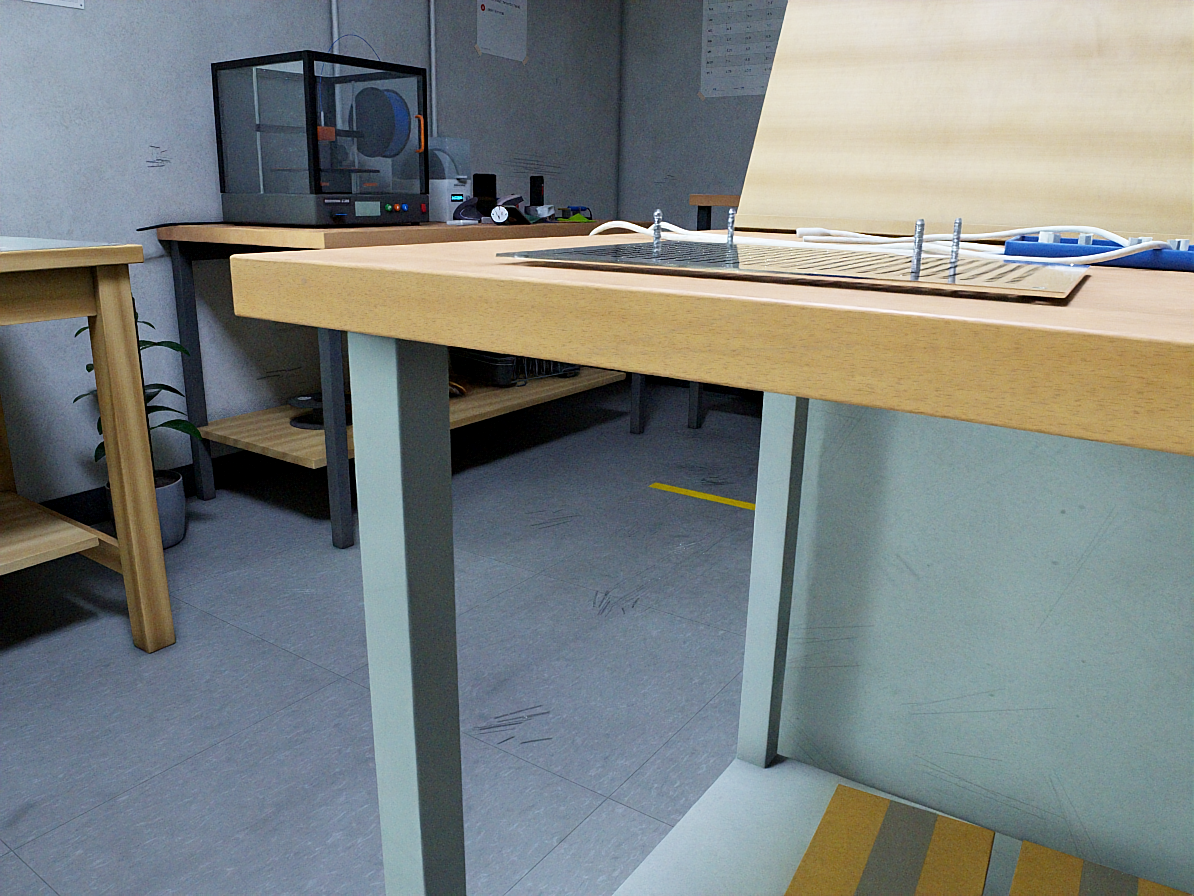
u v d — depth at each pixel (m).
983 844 0.844
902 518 1.021
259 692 1.626
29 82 2.081
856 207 0.822
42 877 1.157
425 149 2.444
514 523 2.497
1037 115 0.752
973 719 1.025
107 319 1.565
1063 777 0.979
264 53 2.595
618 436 3.413
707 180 3.992
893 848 0.839
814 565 1.097
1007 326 0.256
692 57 3.898
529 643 1.834
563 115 3.817
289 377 2.882
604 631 1.891
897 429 1.001
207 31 2.435
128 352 1.609
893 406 0.280
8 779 1.352
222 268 2.612
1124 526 0.889
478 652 1.793
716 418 3.718
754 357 0.303
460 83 3.281
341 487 2.251
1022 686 0.984
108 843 1.228
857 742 1.118
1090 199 0.718
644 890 0.903
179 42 2.374
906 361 0.275
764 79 3.740
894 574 1.041
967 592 0.997
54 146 2.158
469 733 1.521
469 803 1.344
